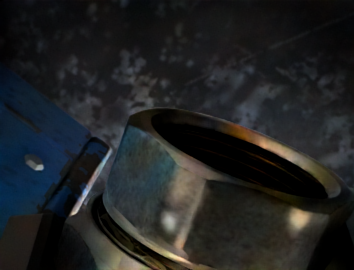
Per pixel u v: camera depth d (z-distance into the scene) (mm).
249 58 449
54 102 471
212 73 454
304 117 458
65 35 455
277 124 461
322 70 447
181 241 116
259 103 458
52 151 407
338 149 463
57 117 435
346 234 125
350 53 441
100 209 130
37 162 386
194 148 139
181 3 441
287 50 445
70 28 453
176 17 445
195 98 461
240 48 447
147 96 463
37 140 405
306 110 456
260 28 442
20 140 396
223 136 140
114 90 464
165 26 447
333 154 464
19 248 130
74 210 383
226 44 447
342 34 438
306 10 435
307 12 436
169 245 117
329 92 451
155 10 444
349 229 126
